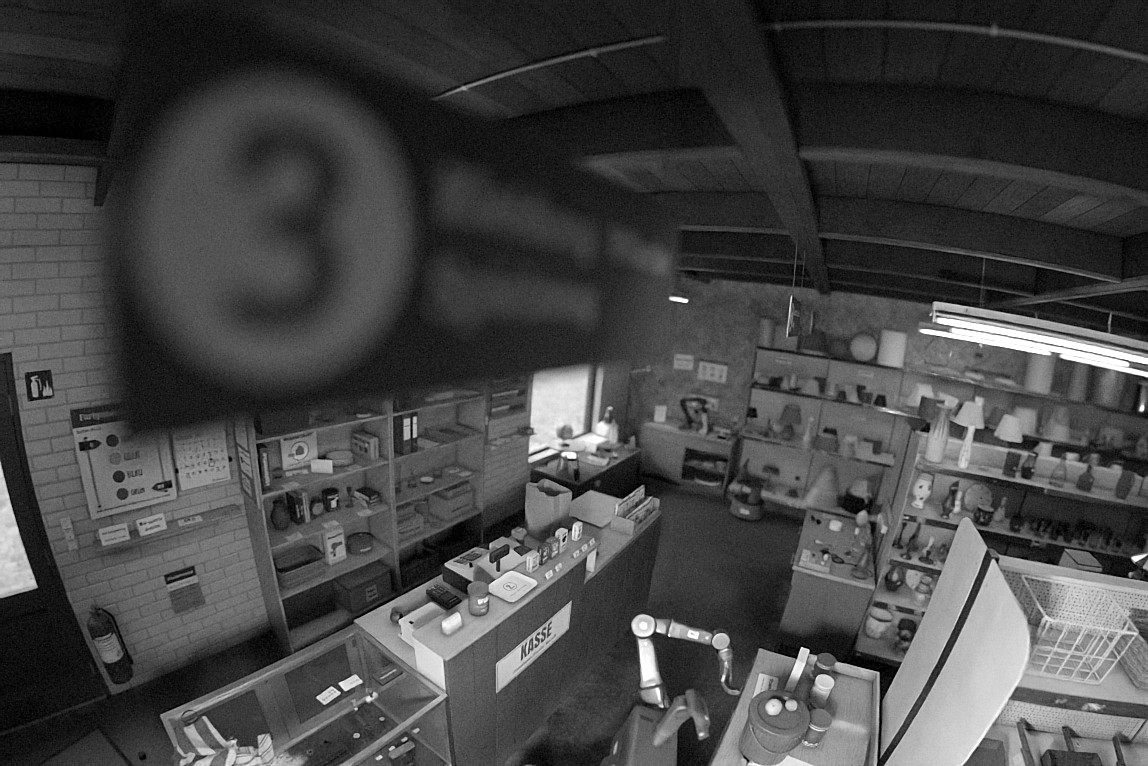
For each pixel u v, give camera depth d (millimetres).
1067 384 3776
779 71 930
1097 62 419
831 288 4845
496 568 2137
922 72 741
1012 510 2371
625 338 523
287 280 198
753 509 5231
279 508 2594
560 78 1141
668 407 6915
